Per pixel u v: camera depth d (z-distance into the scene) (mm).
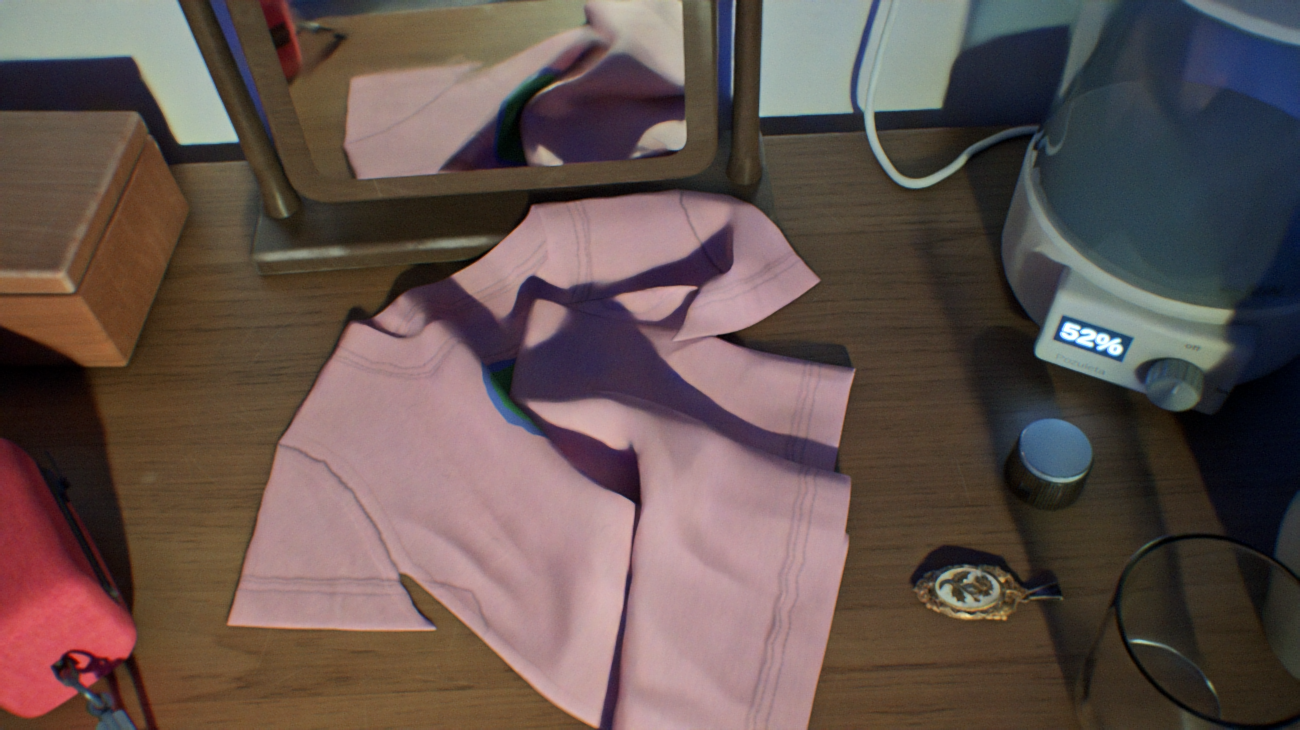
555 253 624
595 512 498
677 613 487
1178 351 521
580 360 585
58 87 682
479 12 536
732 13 656
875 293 616
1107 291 529
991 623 499
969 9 660
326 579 519
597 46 554
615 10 540
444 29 542
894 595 508
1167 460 546
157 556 532
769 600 506
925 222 646
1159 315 519
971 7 659
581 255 624
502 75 563
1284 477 538
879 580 513
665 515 498
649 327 597
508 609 507
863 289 618
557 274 623
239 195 677
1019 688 481
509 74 563
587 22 544
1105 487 538
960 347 591
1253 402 565
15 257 542
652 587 487
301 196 650
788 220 651
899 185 665
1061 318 538
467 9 535
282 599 514
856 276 623
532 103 576
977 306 608
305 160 594
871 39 675
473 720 480
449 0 531
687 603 492
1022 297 588
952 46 681
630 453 535
